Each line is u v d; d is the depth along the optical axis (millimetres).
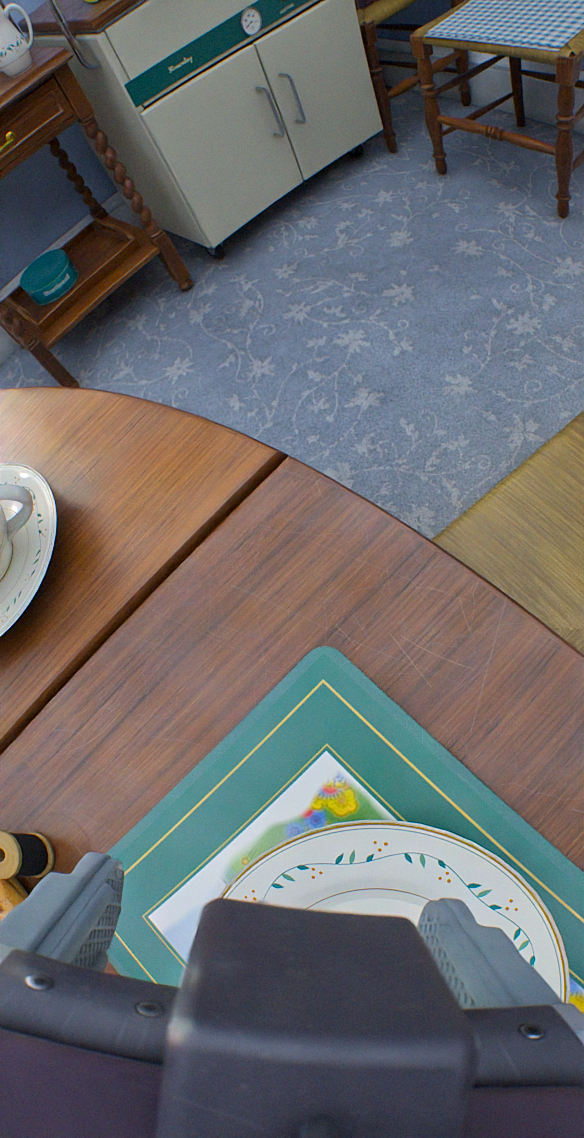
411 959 64
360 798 271
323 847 251
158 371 1481
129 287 1672
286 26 1096
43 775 325
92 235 1537
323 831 253
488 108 1404
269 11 1061
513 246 1331
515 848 242
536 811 250
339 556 325
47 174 1424
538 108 1487
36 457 425
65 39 975
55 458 417
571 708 263
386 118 1490
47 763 328
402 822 244
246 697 310
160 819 292
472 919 143
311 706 294
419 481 1160
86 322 1665
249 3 1025
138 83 1013
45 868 298
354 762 278
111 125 1191
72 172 1404
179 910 271
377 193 1544
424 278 1360
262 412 1331
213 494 364
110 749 320
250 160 1326
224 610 332
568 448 612
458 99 1675
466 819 254
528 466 617
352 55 1255
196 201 1318
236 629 326
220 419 1358
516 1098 58
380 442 1217
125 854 290
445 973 131
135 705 326
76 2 963
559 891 228
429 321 1304
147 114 1066
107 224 1443
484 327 1257
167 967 260
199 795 292
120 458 397
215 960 59
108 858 155
